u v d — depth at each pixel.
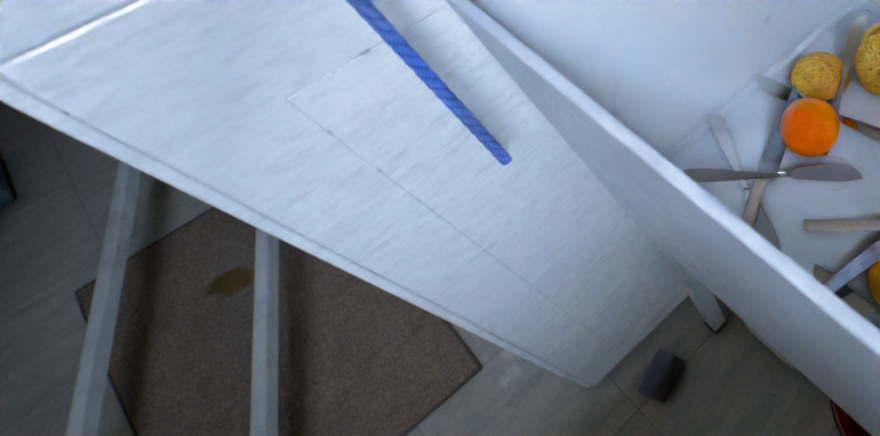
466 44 0.455
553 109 0.370
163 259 1.206
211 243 1.223
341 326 1.111
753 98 0.686
